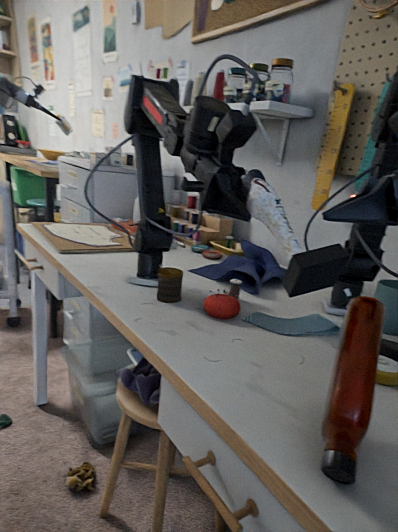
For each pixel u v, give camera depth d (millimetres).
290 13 1184
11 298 2239
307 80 1150
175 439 616
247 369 607
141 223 904
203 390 541
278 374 603
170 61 1719
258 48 1296
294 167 1212
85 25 2418
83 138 2703
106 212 1633
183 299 872
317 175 1081
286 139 1229
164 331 705
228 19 1379
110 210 1640
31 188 3242
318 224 1157
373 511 391
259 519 463
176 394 600
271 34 1248
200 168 635
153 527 1013
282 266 1248
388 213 513
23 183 3200
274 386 570
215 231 1402
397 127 512
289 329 763
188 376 571
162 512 1008
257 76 553
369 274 835
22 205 3255
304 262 467
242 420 489
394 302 780
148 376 968
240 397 535
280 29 1218
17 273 2951
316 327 771
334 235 1116
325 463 405
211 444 531
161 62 1780
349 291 863
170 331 708
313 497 395
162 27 1745
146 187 892
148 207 890
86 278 942
